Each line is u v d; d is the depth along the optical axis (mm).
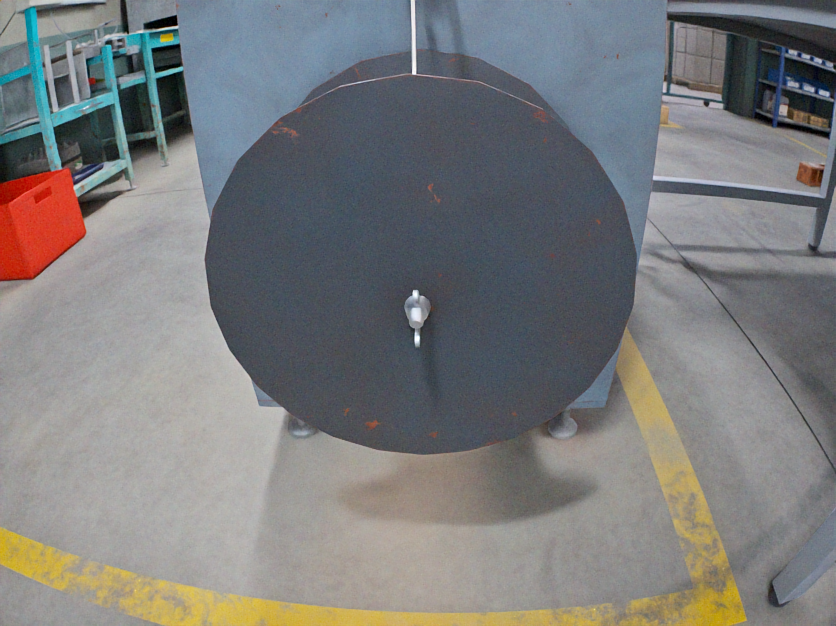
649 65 488
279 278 411
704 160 2504
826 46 990
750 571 558
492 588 611
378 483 784
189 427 896
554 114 501
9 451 801
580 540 664
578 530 680
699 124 3554
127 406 944
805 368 937
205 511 728
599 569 617
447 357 447
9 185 1715
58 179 1621
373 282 409
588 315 415
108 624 527
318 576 635
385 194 368
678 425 844
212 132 561
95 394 975
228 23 488
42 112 1592
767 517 633
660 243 1526
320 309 426
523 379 456
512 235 380
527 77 512
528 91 490
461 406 478
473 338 434
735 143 3014
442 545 678
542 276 397
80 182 1987
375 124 339
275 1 475
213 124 555
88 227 1937
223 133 562
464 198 366
